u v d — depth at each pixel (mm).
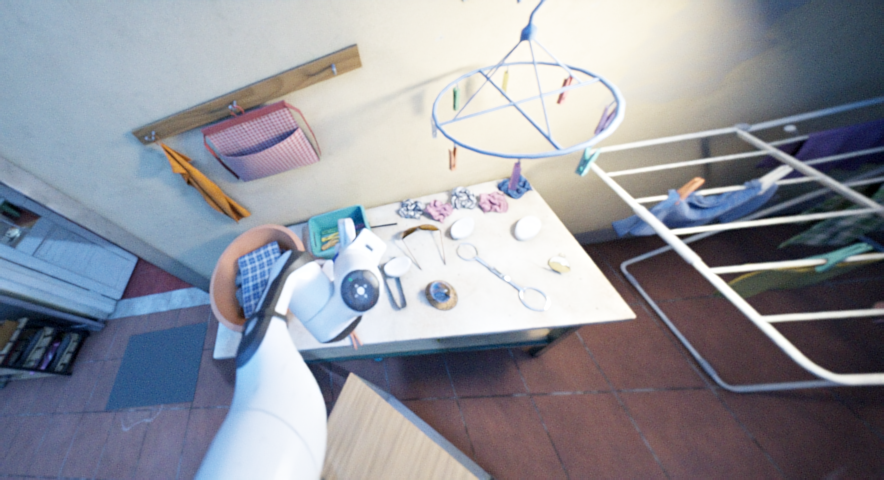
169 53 673
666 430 998
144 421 1684
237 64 696
